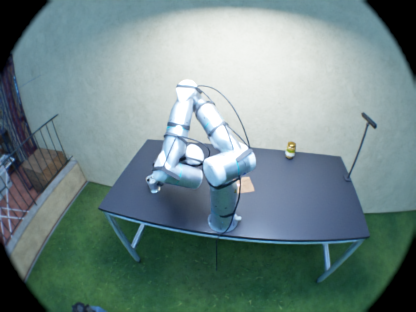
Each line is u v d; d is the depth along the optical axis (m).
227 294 1.372
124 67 1.472
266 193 1.212
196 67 1.381
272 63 1.245
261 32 1.130
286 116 1.452
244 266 1.584
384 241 1.436
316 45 1.074
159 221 1.074
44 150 2.294
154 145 1.696
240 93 1.433
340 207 1.051
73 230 1.849
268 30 1.109
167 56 1.366
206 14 1.125
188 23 1.186
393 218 1.638
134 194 1.243
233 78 1.377
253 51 1.226
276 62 1.233
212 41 1.242
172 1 1.092
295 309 1.163
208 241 1.824
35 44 1.382
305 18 0.979
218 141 0.877
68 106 1.833
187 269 1.585
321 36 1.022
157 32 1.258
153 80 1.504
